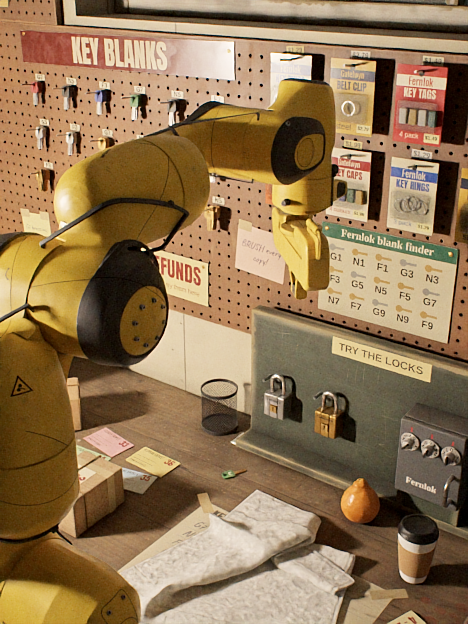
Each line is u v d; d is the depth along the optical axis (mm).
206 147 1066
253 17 1614
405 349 1452
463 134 1300
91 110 1767
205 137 1062
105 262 745
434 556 1389
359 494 1442
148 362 1966
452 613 1269
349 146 1427
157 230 831
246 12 1619
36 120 1882
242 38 1505
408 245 1421
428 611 1273
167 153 837
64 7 1740
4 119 1947
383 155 1395
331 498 1536
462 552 1399
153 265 774
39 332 761
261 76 1485
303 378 1596
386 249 1449
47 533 815
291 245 1188
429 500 1429
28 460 748
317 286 1120
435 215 1375
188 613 1261
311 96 1066
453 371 1393
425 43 1307
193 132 1042
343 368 1530
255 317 1616
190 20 1635
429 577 1343
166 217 829
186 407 1842
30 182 1969
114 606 800
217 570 1323
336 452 1610
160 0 1733
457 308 1410
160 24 1605
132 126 1712
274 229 1275
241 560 1349
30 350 742
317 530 1451
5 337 749
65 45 1744
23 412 732
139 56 1634
